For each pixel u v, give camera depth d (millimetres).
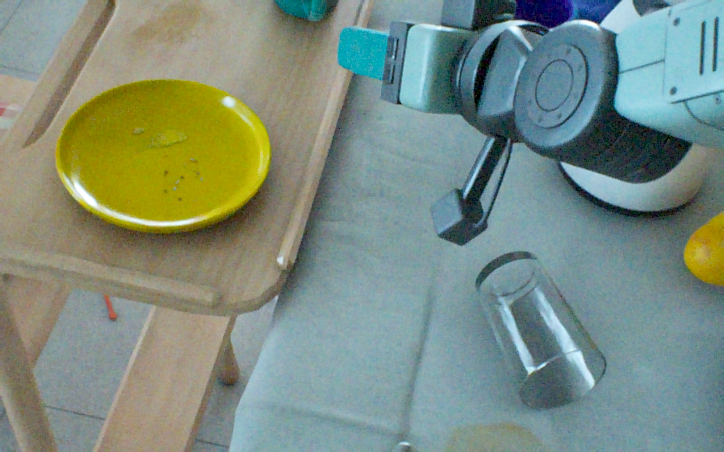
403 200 879
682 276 857
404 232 857
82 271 768
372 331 790
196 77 928
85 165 834
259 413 736
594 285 842
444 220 659
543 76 568
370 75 712
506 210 885
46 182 831
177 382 1255
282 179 860
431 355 782
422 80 645
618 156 560
